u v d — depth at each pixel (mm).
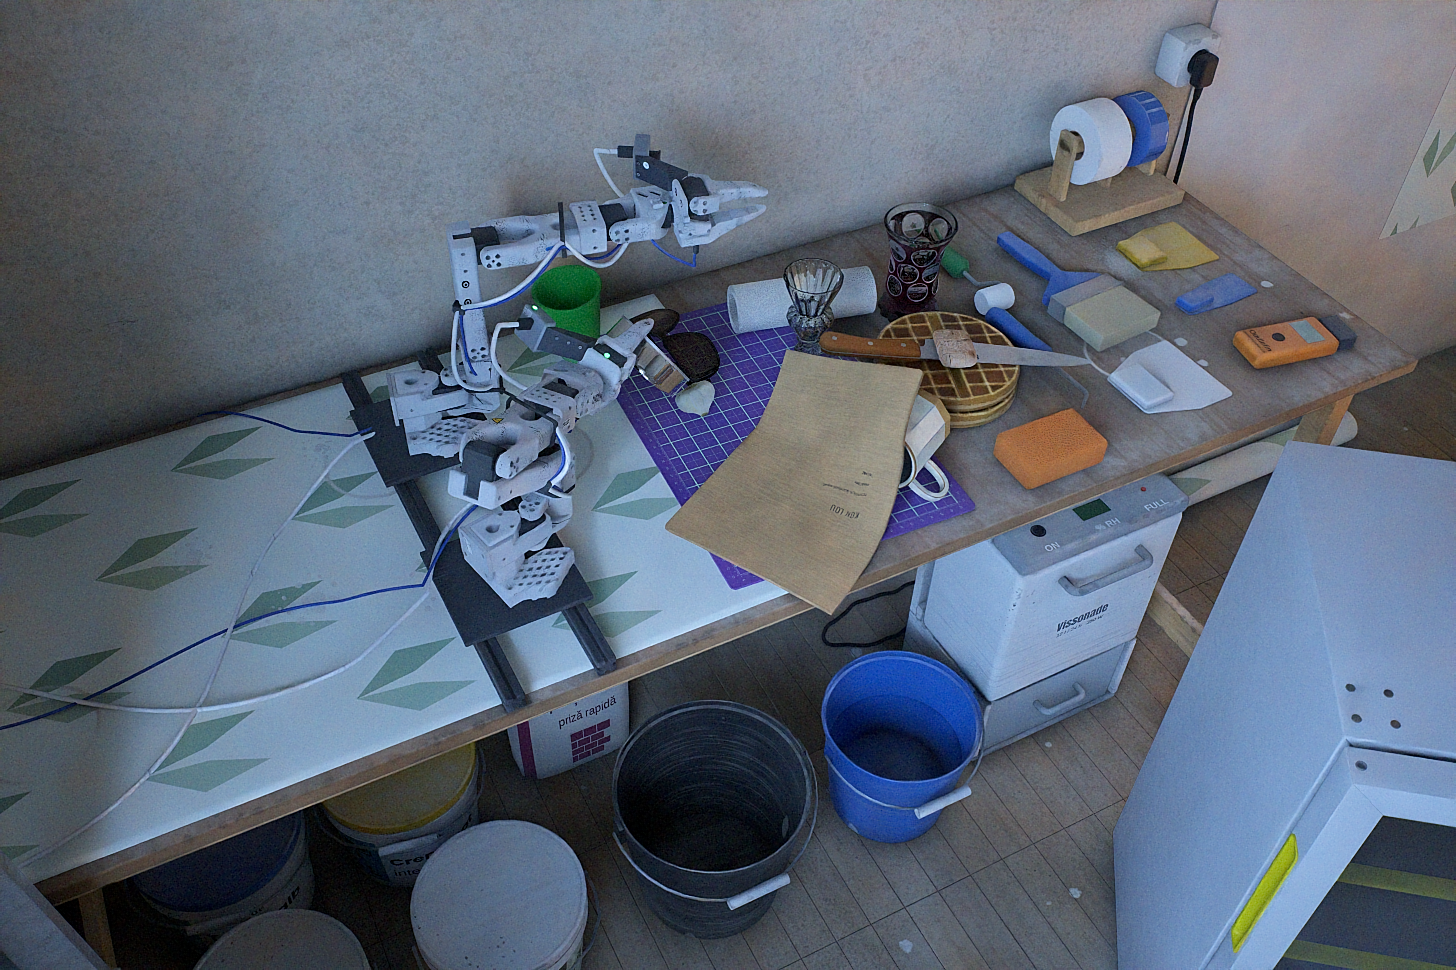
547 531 1309
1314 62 2075
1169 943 1637
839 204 1802
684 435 1516
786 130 1675
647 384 1580
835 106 1687
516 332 1327
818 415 1488
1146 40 1873
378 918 1937
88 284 1375
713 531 1403
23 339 1381
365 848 1814
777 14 1555
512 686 1238
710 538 1395
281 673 1268
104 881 1124
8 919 1016
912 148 1797
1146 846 1820
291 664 1276
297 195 1420
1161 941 1675
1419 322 2812
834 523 1411
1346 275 2545
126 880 1786
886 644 2321
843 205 1807
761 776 1970
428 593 1293
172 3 1235
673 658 1306
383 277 1538
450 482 1175
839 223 1825
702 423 1531
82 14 1205
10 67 1205
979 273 1762
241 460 1478
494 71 1433
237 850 1793
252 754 1202
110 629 1303
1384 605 1281
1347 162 2297
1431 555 1330
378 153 1432
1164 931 1668
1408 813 1151
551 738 2024
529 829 1824
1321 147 2232
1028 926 1947
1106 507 1871
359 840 1865
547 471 1229
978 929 1942
